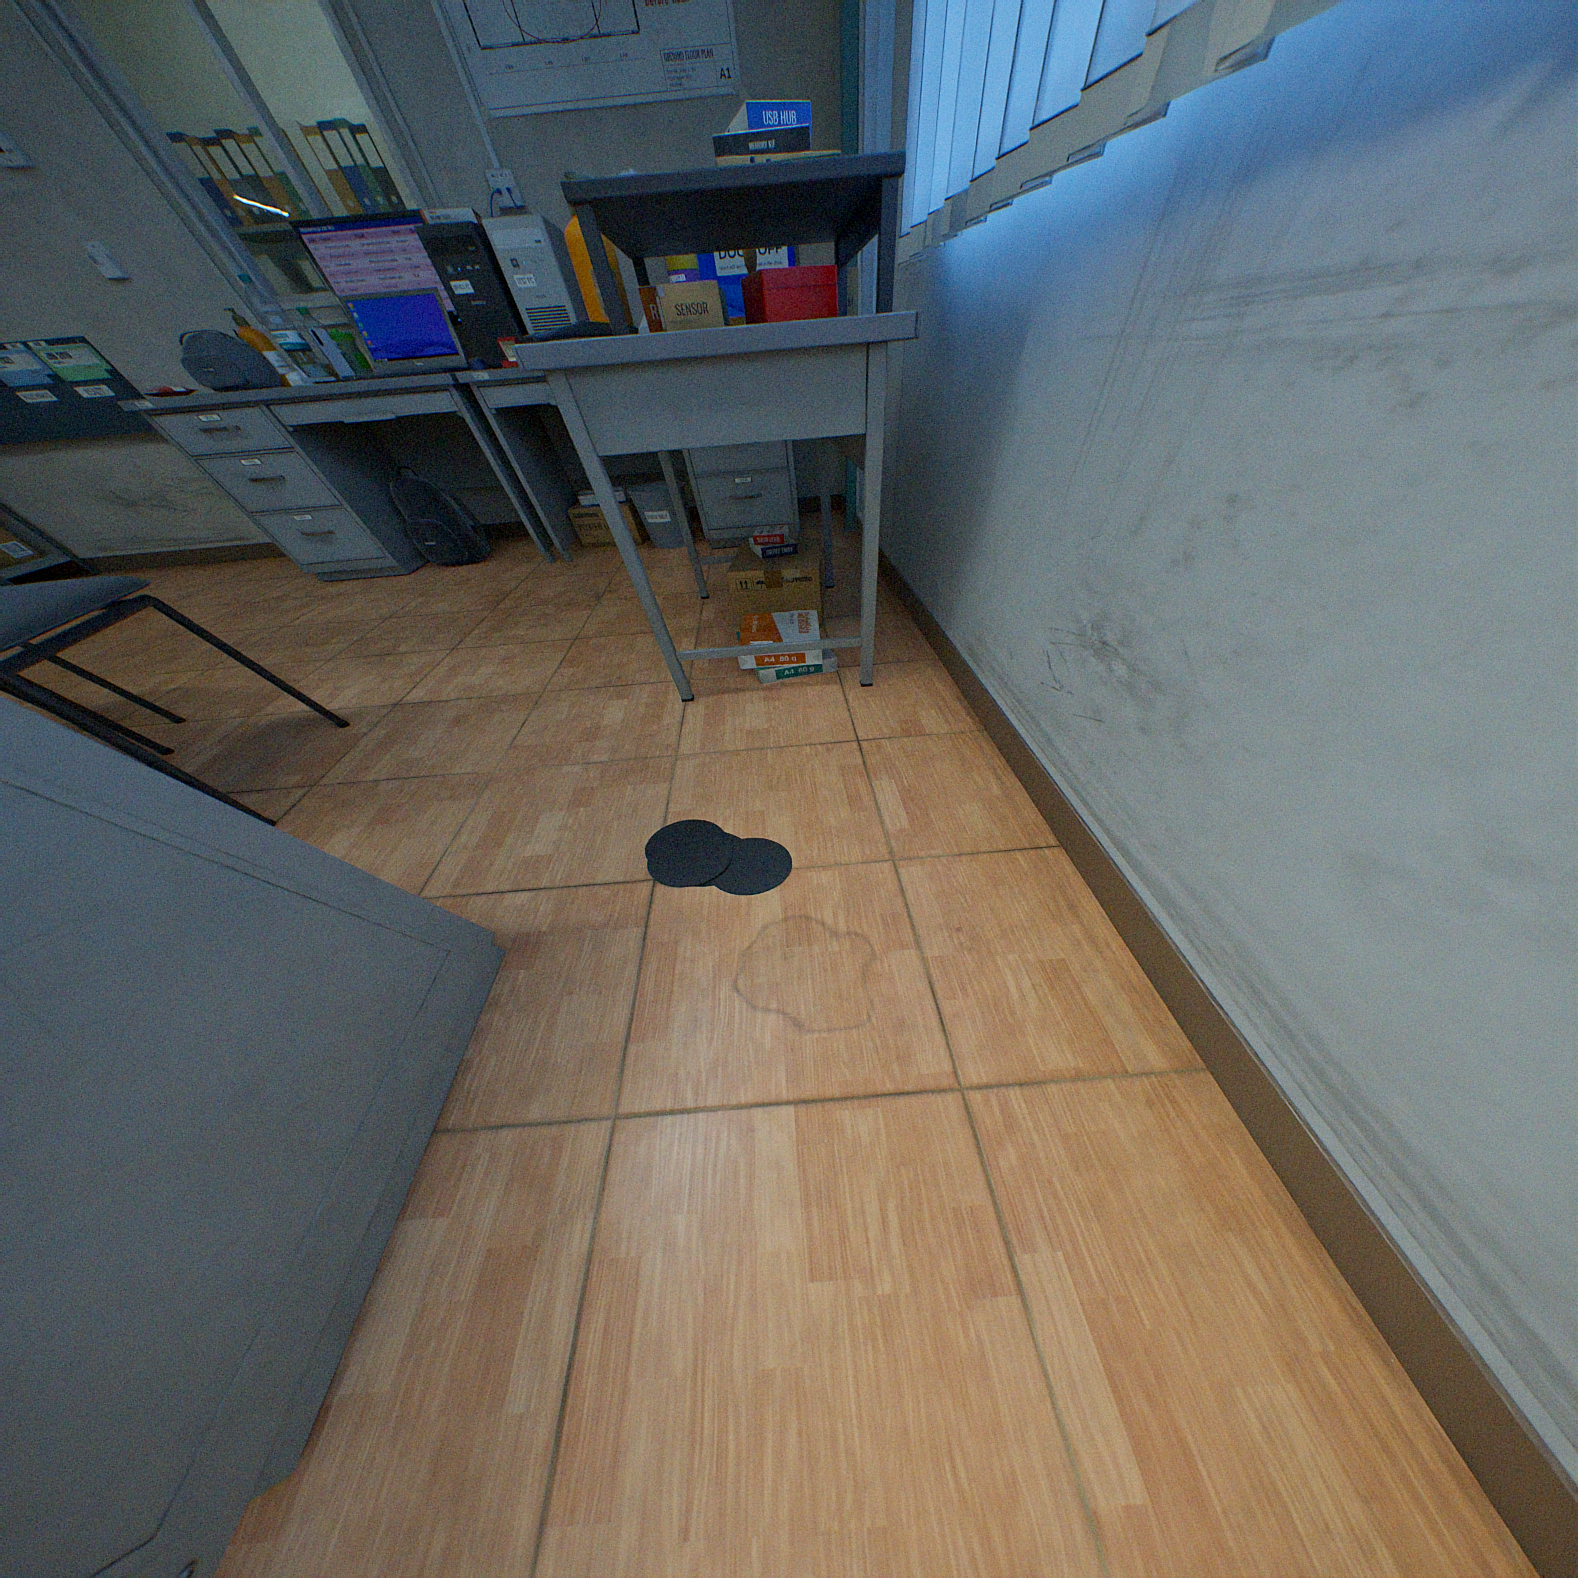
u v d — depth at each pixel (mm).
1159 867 591
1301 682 395
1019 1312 422
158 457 2242
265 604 2047
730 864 816
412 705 1307
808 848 837
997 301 771
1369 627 344
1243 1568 329
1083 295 579
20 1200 268
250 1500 351
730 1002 644
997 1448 371
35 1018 282
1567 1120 283
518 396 1695
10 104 1477
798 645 1109
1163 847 579
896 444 1445
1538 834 278
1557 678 263
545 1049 614
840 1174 501
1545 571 262
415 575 2226
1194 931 550
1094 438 596
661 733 1130
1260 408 396
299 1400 389
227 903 381
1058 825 803
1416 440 305
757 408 731
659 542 2263
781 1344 417
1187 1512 346
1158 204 462
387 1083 489
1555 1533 309
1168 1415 377
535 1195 504
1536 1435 315
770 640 1252
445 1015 575
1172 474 490
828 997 640
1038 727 838
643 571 939
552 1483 372
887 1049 588
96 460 2236
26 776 290
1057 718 773
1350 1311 411
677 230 703
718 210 628
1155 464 509
